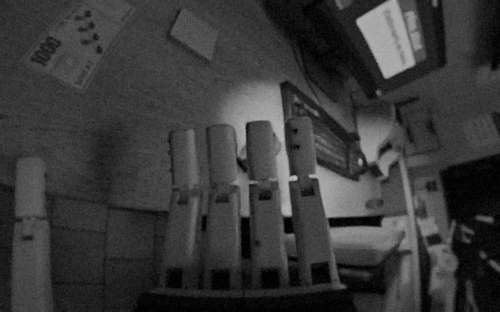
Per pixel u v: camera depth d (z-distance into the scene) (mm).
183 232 92
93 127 184
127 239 795
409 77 662
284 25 613
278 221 90
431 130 942
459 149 1135
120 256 752
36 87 149
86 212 709
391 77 665
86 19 194
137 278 770
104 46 207
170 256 85
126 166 200
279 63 503
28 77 144
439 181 1201
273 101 432
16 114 133
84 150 174
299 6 631
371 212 782
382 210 952
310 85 611
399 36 499
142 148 218
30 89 144
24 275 54
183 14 299
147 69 244
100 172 180
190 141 107
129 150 207
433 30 464
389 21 457
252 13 483
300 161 100
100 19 207
